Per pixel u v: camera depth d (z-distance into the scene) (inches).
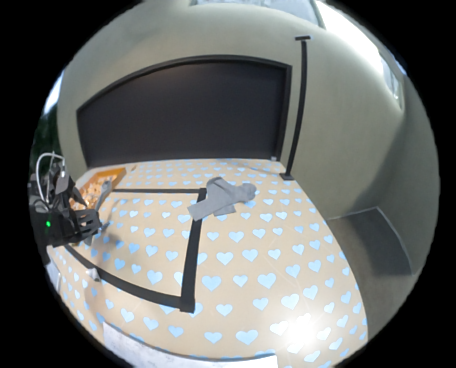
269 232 13.57
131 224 12.62
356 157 36.62
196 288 8.14
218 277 9.23
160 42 13.55
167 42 14.20
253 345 3.87
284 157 36.46
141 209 15.03
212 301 7.32
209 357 2.66
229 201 17.38
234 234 13.28
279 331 4.76
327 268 9.05
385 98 16.78
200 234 12.99
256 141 28.26
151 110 21.49
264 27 13.22
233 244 12.23
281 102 23.00
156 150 27.22
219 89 21.03
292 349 2.80
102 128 20.24
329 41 11.50
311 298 6.83
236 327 5.43
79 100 12.95
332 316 4.44
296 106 27.54
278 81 20.12
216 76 19.26
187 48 16.86
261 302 7.30
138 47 12.13
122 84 15.39
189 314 6.03
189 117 23.91
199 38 15.31
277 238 12.86
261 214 15.90
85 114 15.15
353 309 3.87
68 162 25.40
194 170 24.87
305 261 10.23
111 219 12.42
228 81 20.11
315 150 35.22
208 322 5.66
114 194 16.93
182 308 6.36
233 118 24.93
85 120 16.28
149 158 28.14
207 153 29.15
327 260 9.83
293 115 29.09
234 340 4.36
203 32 14.11
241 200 17.25
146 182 20.66
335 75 19.72
